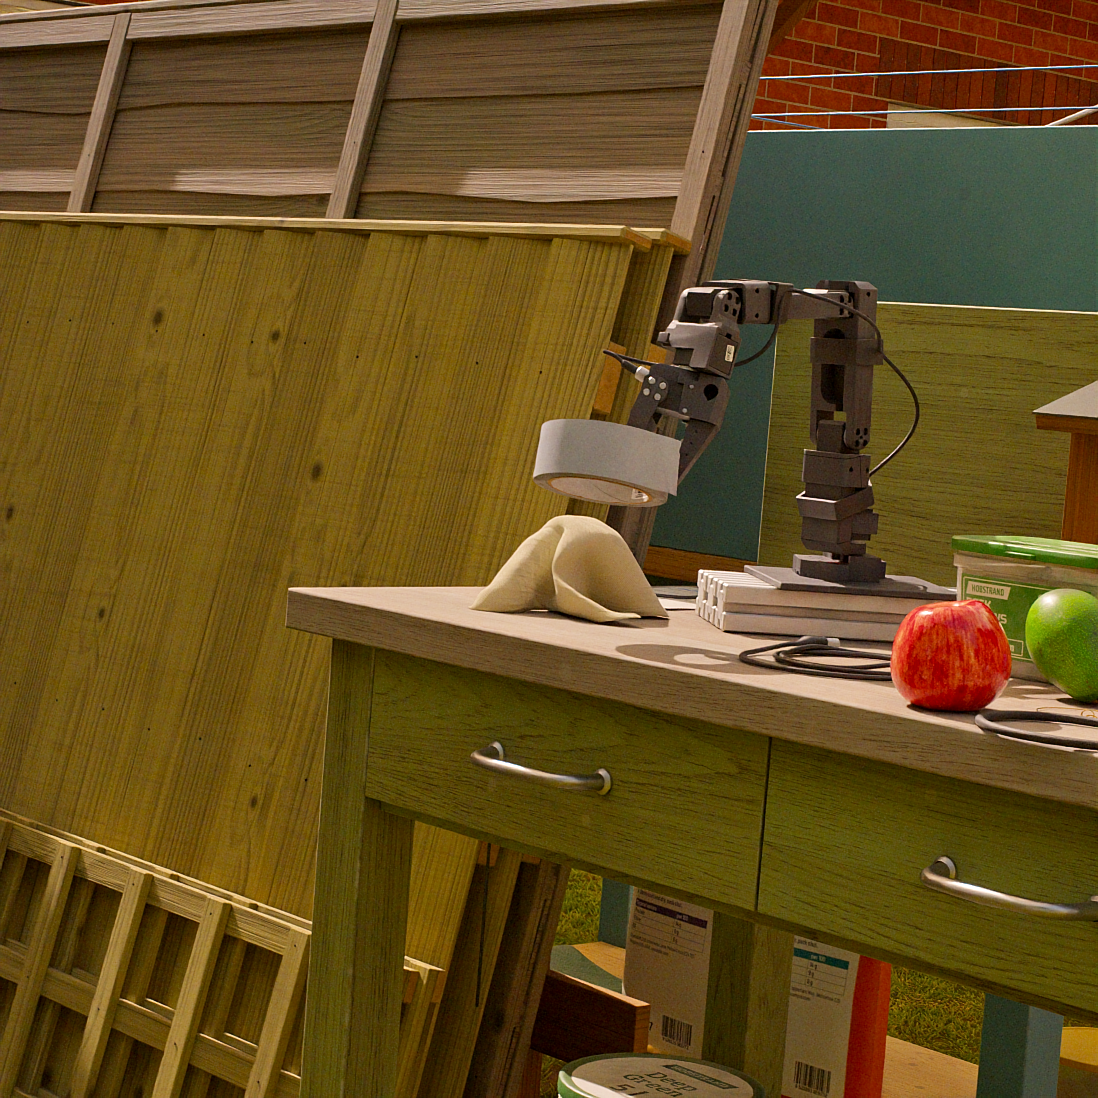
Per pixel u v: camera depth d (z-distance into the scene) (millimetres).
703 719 1877
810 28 9107
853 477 2196
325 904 2267
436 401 2706
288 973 2567
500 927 2525
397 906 2267
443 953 2501
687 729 1931
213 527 2937
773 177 2961
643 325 2577
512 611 2193
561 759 2036
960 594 2180
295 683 2762
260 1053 2566
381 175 3035
